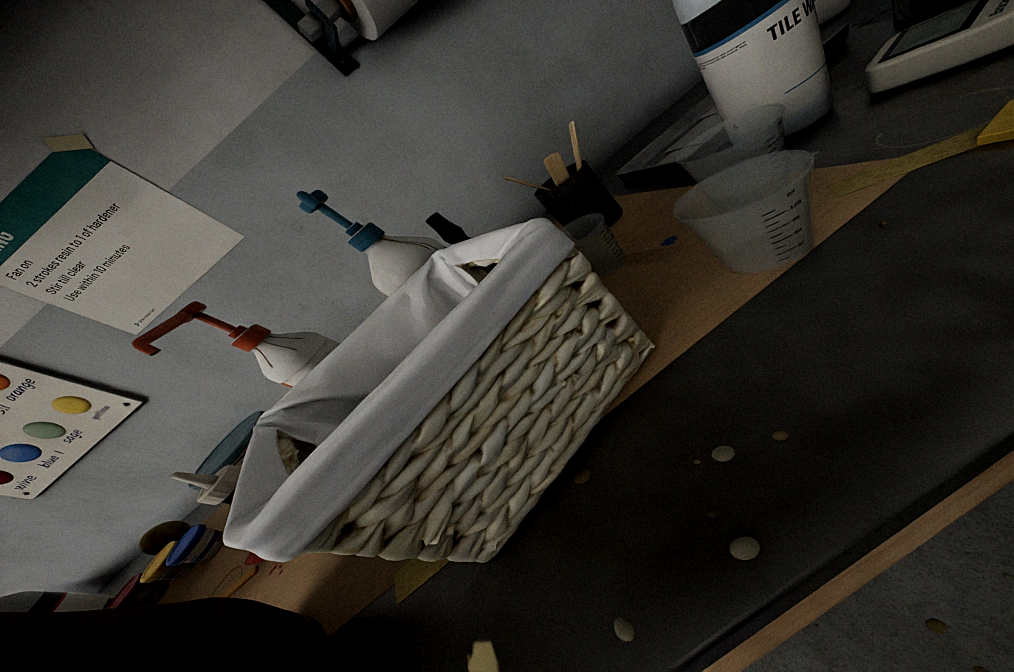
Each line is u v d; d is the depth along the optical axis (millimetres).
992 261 157
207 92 424
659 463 186
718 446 174
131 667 170
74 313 484
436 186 559
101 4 367
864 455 138
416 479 167
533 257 164
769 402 174
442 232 460
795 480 146
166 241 479
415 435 159
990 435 122
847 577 531
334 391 256
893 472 130
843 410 153
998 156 189
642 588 152
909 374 147
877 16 383
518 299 164
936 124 230
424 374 147
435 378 150
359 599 250
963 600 570
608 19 526
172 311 522
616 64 559
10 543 610
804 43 269
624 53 555
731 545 143
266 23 412
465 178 567
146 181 443
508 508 200
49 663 158
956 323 150
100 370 528
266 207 498
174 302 517
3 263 436
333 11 378
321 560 311
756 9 253
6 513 583
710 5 259
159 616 199
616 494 189
